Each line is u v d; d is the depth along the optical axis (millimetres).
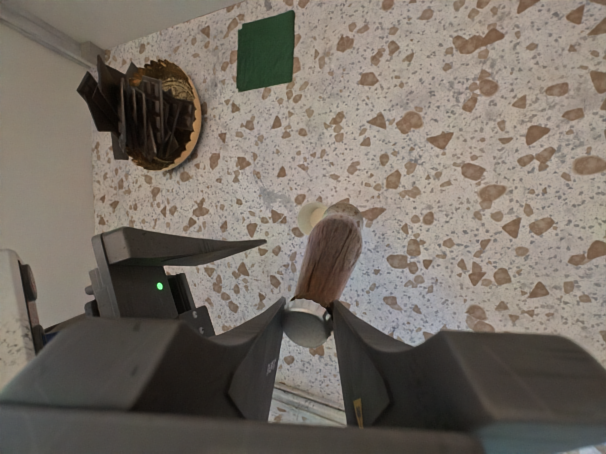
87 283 645
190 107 470
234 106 458
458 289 340
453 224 337
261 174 446
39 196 540
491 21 305
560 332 301
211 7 450
